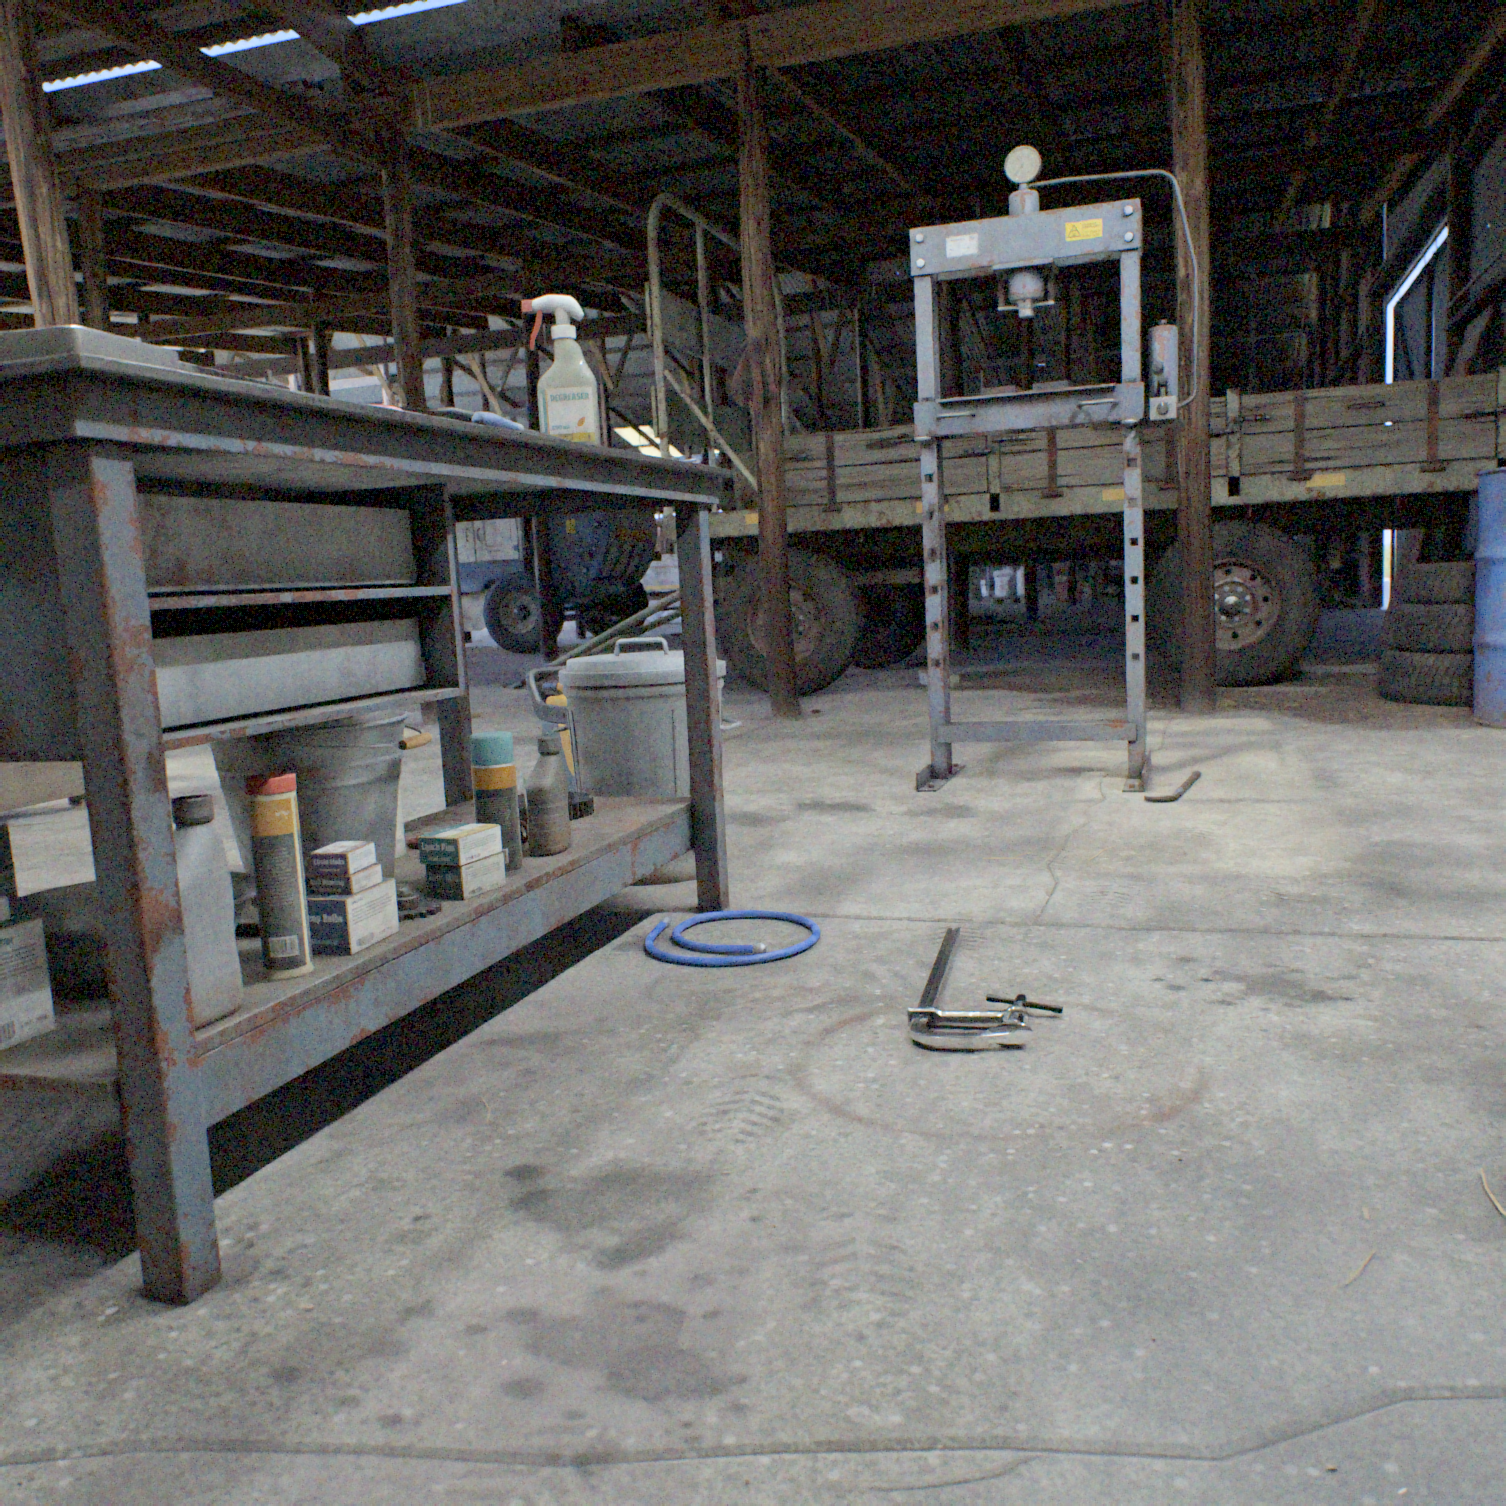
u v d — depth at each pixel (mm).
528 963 2318
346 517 1626
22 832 4010
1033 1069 1711
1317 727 4851
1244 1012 1882
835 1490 944
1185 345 5295
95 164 6442
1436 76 8839
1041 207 9800
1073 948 2238
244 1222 1401
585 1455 998
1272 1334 1105
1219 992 1974
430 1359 1132
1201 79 5168
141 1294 1265
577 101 6063
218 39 6305
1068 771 4133
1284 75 8260
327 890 1621
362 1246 1336
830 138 9186
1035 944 2273
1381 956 2106
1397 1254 1219
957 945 2291
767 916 2530
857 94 8029
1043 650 9943
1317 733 4693
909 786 4004
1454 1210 1294
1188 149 5199
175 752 6021
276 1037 1435
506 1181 1466
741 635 7167
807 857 3071
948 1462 967
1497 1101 1540
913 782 4076
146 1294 1250
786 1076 1731
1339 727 4820
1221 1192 1355
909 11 5514
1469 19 7615
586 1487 961
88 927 1641
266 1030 1420
